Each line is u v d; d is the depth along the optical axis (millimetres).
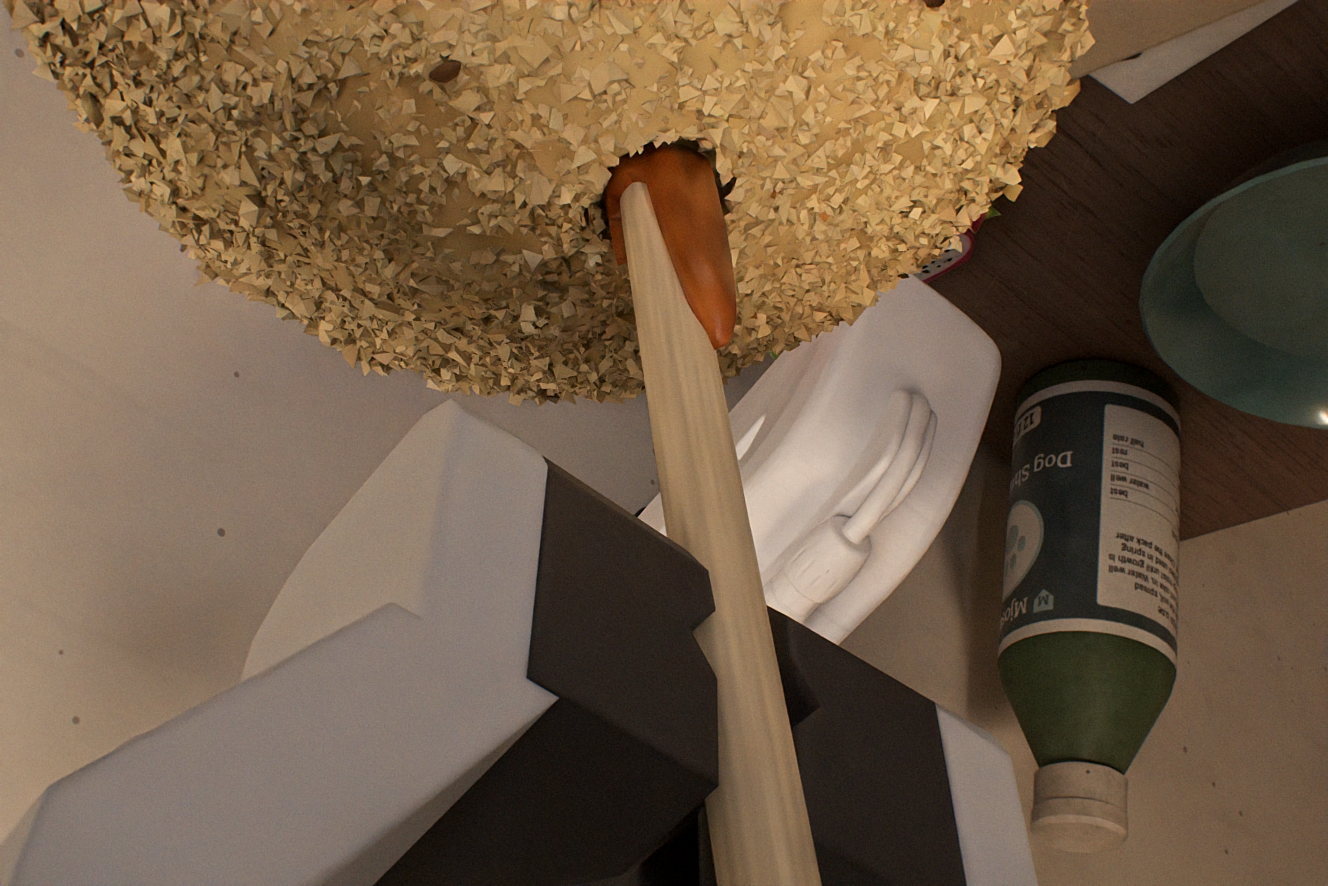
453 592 71
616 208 114
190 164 121
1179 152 624
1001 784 89
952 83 119
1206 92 598
